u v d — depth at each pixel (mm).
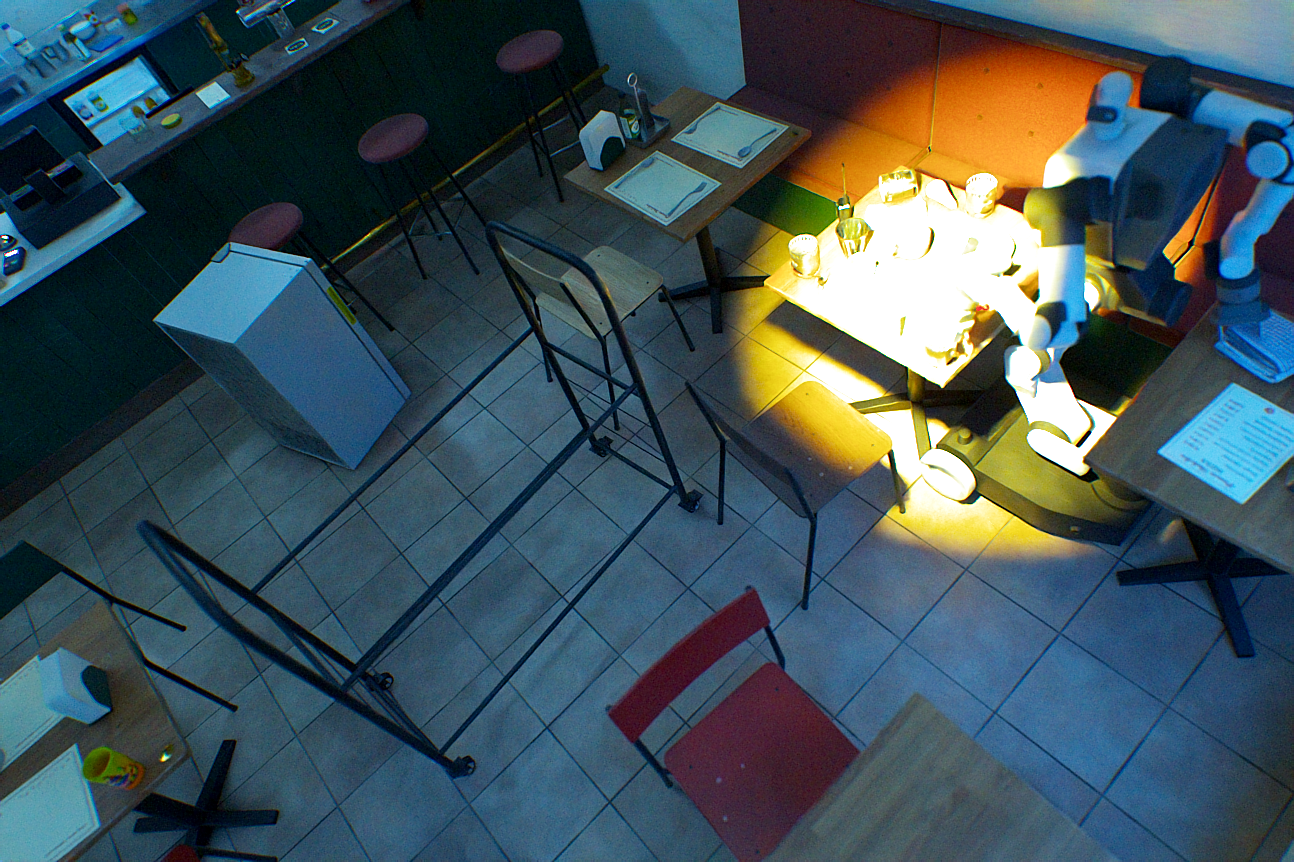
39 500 4019
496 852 2562
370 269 4519
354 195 4367
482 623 3053
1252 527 1876
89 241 3596
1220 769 2254
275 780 2873
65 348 3805
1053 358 2414
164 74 5209
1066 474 2685
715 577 2946
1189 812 2213
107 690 2324
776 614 2811
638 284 3272
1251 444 1992
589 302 3275
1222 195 2588
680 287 3808
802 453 2626
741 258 3894
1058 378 2550
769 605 2836
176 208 3821
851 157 3434
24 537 3889
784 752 2104
